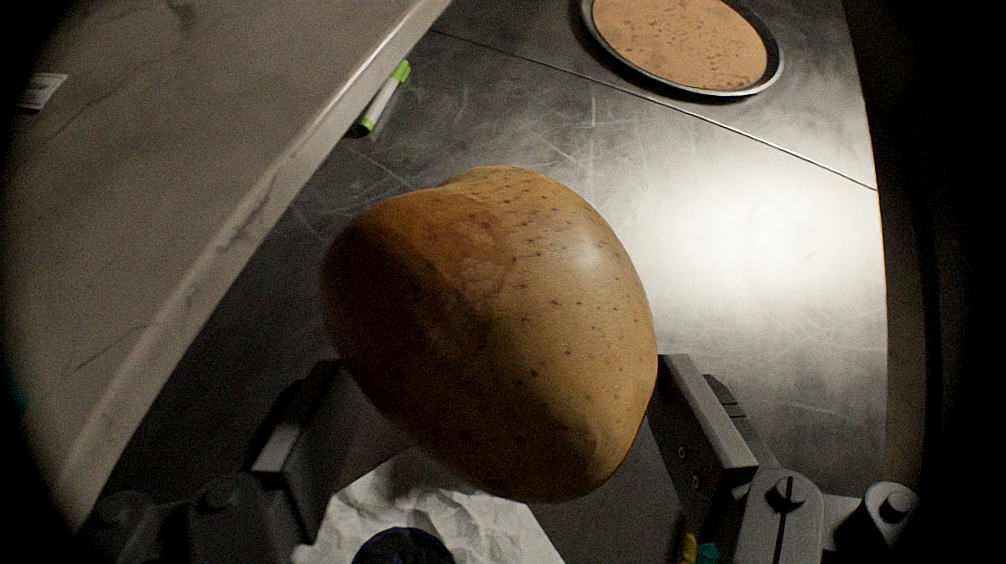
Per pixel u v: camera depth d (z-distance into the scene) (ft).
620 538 1.143
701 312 1.475
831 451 1.268
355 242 0.283
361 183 1.646
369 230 0.282
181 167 0.921
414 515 1.143
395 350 0.266
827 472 1.237
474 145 1.765
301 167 1.011
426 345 0.261
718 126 1.908
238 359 1.312
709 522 0.248
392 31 1.178
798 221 1.687
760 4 2.466
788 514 0.194
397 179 1.664
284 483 0.242
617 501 1.188
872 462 1.251
